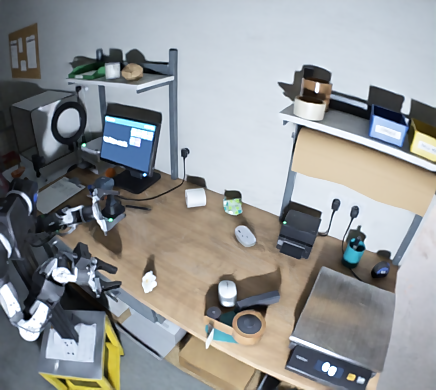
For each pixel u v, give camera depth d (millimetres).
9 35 1981
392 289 925
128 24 1245
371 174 801
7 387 1080
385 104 831
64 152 1791
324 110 774
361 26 746
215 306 889
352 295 839
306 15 830
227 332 792
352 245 1057
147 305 898
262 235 1189
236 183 1358
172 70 1206
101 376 955
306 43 886
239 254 1094
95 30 1379
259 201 1333
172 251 1091
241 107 1158
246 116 1166
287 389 1091
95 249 1066
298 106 777
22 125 1783
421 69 694
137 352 1505
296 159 929
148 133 1268
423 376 1225
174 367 1445
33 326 607
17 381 1142
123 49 1340
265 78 1040
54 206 1270
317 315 782
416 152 641
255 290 949
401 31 672
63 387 1039
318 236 1191
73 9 1391
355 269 1025
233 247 1125
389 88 796
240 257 1080
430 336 1482
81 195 1368
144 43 1254
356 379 606
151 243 1120
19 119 1740
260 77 1049
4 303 554
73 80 1265
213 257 1075
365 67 812
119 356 1352
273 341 780
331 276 914
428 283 1922
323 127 752
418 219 895
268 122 1125
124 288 939
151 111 1438
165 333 1450
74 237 1111
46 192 1366
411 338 1507
